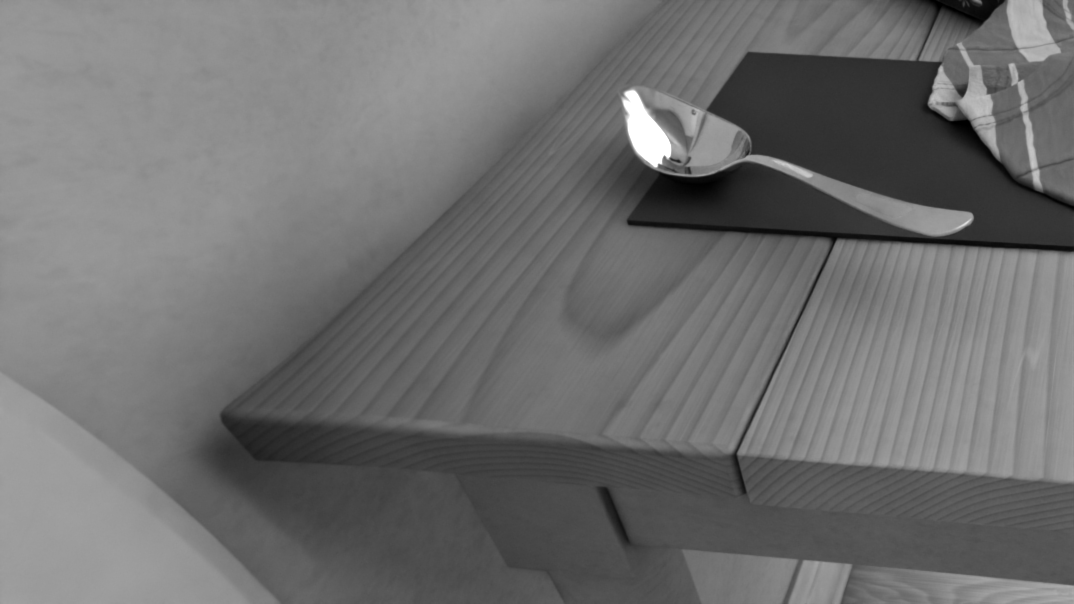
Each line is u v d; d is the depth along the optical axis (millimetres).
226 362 376
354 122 421
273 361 393
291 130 394
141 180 348
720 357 375
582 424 348
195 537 351
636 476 351
